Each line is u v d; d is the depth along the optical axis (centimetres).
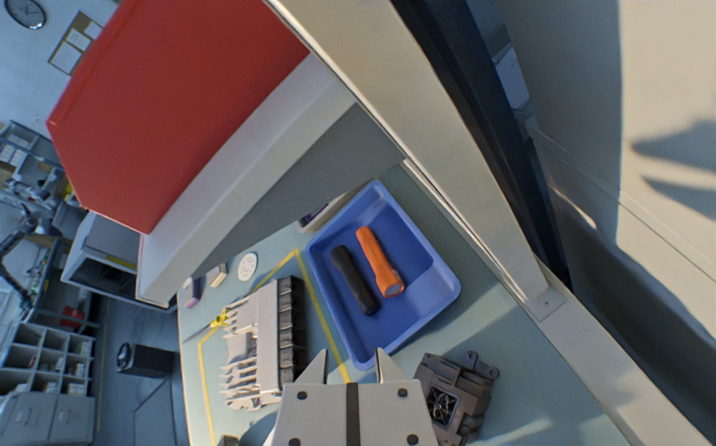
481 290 41.7
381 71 11.9
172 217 19.2
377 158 19.8
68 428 244.8
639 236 28.5
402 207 54.8
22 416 225.8
